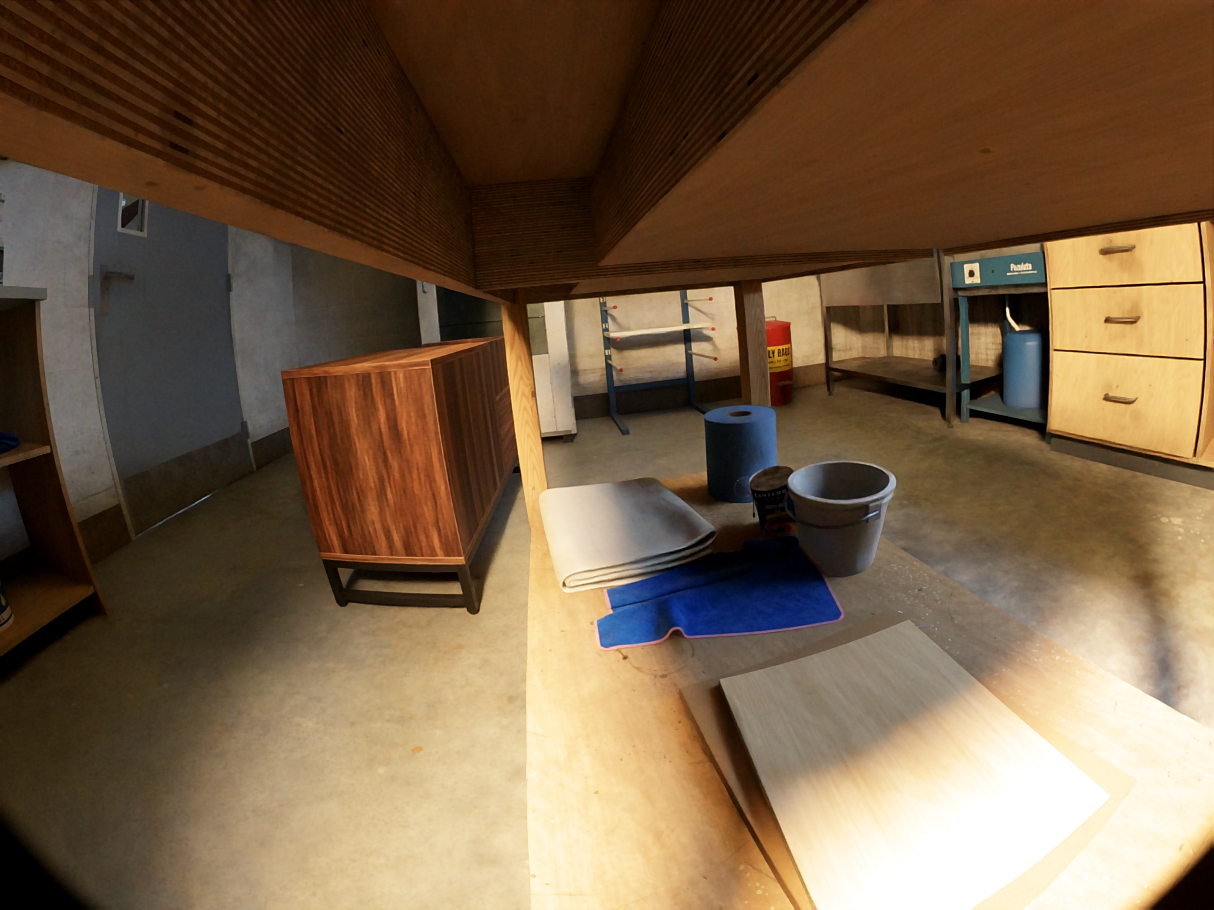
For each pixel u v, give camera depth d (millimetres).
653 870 190
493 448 1370
